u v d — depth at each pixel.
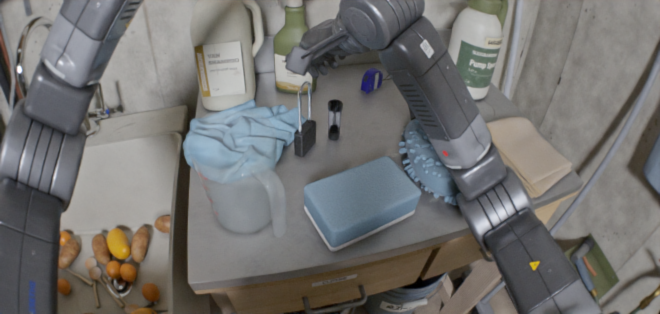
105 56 0.236
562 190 0.554
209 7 0.579
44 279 0.167
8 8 0.506
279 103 0.747
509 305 1.213
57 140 0.225
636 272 0.587
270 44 0.806
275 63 0.745
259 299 0.502
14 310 0.129
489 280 0.888
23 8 0.532
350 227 0.443
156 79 0.808
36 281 0.160
